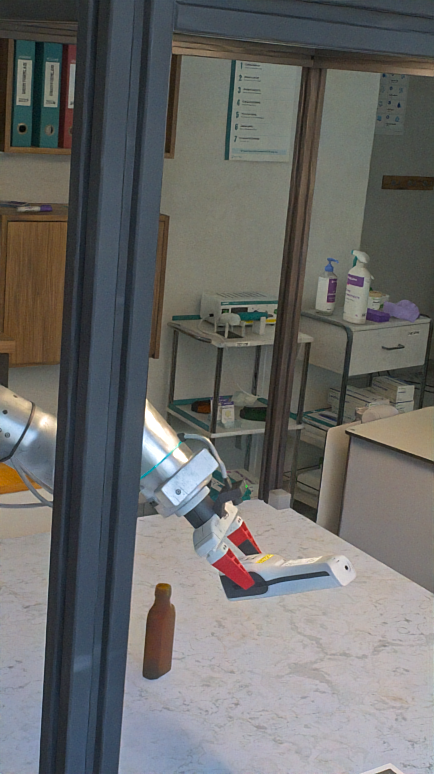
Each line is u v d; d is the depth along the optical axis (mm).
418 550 2827
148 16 621
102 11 613
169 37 628
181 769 1665
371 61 2307
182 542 2456
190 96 4093
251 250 4422
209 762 1688
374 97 4549
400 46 717
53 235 3646
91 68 634
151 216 652
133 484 695
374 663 2018
